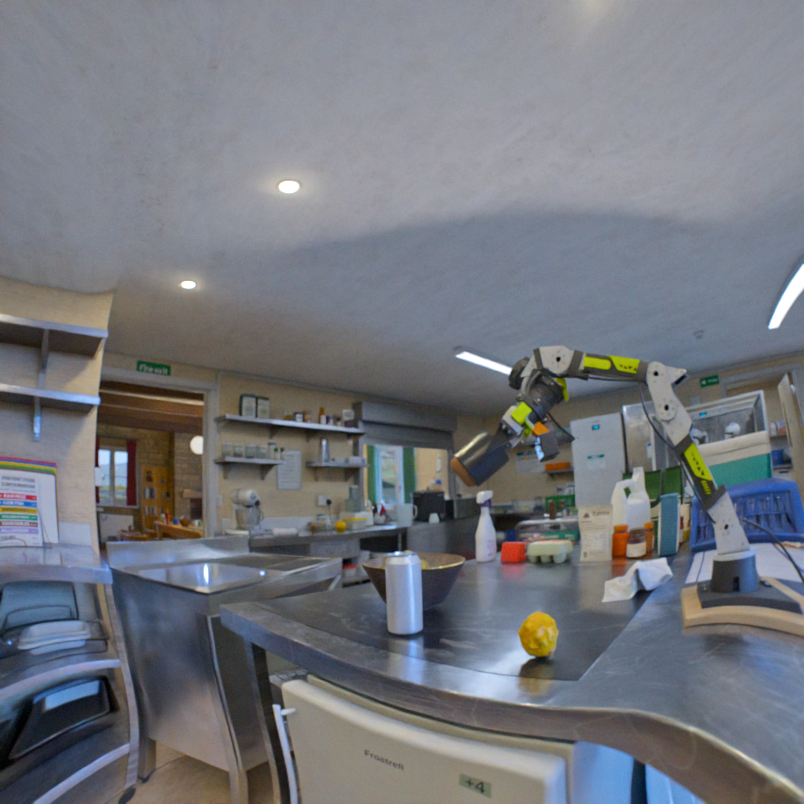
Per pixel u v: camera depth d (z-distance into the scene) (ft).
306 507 12.986
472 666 1.903
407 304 8.257
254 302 7.777
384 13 2.235
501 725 1.404
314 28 2.332
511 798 1.128
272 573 5.062
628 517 4.729
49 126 2.843
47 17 2.250
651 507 5.065
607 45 2.389
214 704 3.431
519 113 3.430
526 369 2.911
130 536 22.443
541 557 4.771
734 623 1.466
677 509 3.698
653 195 4.355
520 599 3.198
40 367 5.068
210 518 10.738
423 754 1.468
